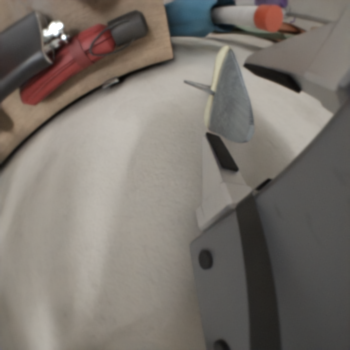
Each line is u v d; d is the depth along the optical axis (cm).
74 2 6.3
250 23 8.9
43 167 13.1
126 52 16.0
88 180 10.6
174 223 8.0
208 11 11.2
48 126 19.4
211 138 6.8
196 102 13.5
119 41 11.9
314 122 10.4
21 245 8.2
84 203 9.5
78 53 10.4
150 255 7.3
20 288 6.0
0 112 10.8
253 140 10.1
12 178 14.4
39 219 9.5
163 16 12.5
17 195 11.9
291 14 29.4
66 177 11.3
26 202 10.9
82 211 9.2
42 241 8.3
